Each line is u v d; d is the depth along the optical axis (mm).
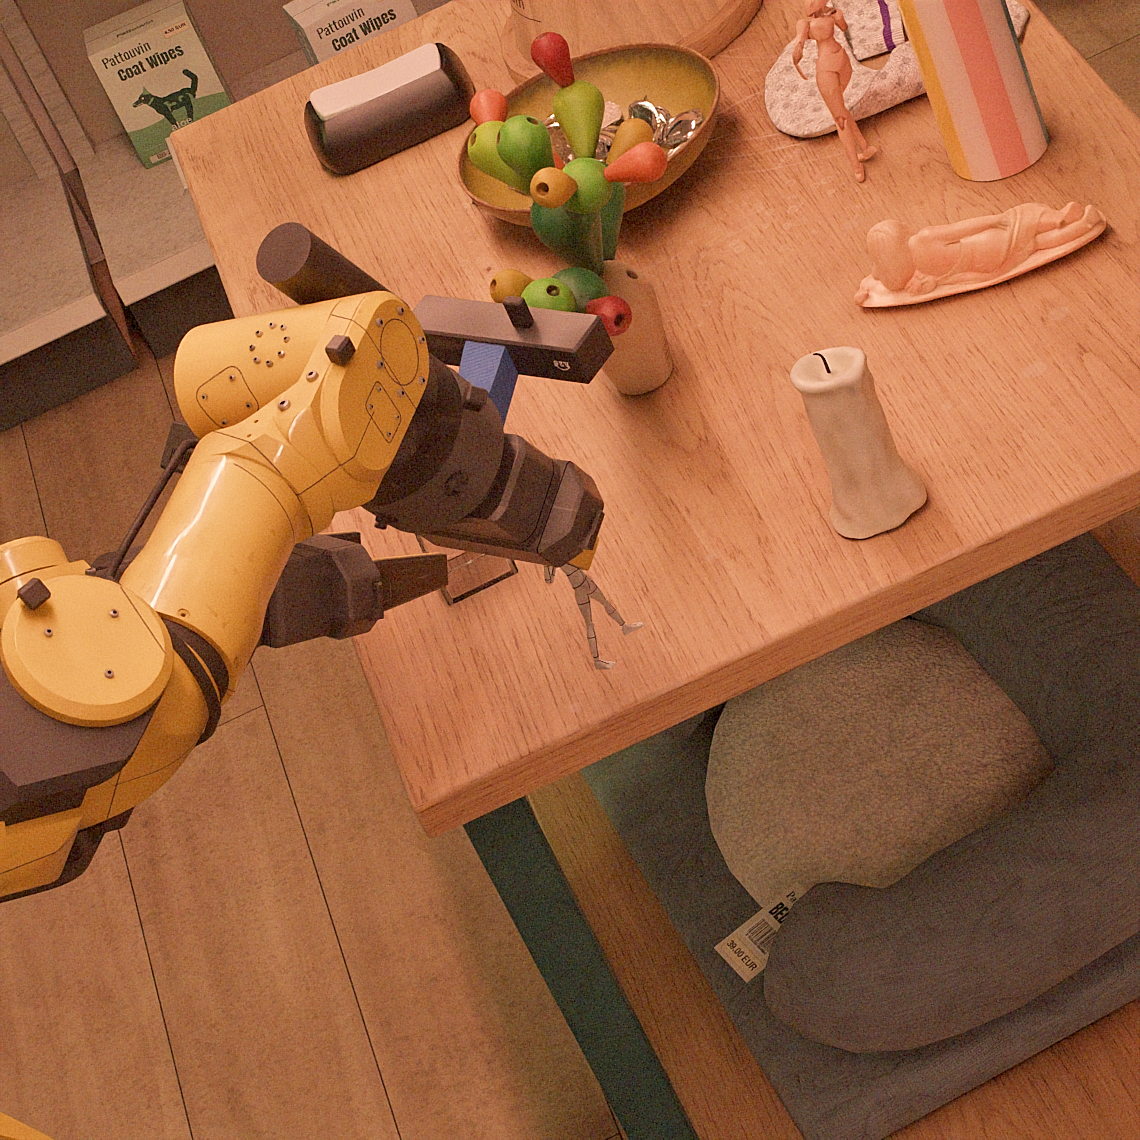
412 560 2015
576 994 2104
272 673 3470
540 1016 2954
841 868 2515
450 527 1834
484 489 1770
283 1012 3076
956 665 2641
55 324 3918
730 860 2596
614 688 1980
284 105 2668
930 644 2672
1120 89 3729
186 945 3194
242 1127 2981
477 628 2069
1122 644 2464
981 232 2132
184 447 1922
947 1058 2400
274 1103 2990
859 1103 2397
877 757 2593
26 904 3326
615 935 2672
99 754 1470
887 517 1991
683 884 2629
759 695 2698
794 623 1966
